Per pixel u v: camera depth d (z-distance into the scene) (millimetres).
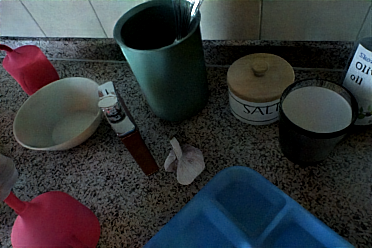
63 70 584
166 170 376
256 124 415
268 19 429
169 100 402
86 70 571
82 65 584
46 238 274
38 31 573
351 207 325
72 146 415
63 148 406
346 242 286
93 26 527
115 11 486
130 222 358
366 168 351
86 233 310
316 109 316
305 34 436
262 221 329
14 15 552
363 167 353
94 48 557
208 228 335
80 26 535
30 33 584
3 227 383
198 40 358
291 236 315
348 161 361
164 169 398
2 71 617
